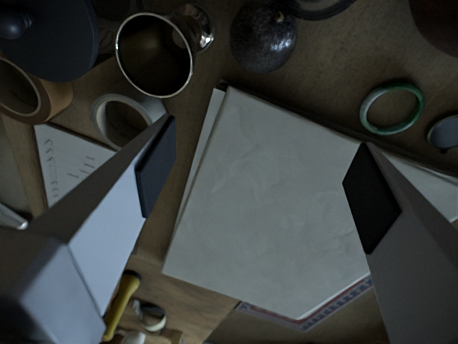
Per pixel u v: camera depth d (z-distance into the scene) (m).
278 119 0.333
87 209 0.051
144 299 0.939
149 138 0.076
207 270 0.596
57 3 0.194
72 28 0.204
